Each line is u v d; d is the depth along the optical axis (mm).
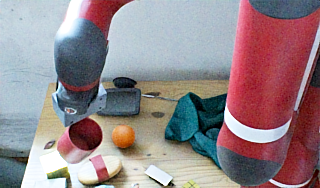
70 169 1130
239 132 647
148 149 1173
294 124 790
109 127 1235
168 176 1088
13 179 1677
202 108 1239
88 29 700
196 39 1284
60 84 781
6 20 1232
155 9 1205
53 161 1081
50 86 1369
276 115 601
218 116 1165
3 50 1314
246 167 697
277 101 581
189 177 1103
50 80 1409
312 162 933
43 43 1294
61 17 1224
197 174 1110
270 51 529
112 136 1153
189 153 1160
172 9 1205
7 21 1234
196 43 1295
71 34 687
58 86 829
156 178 1084
